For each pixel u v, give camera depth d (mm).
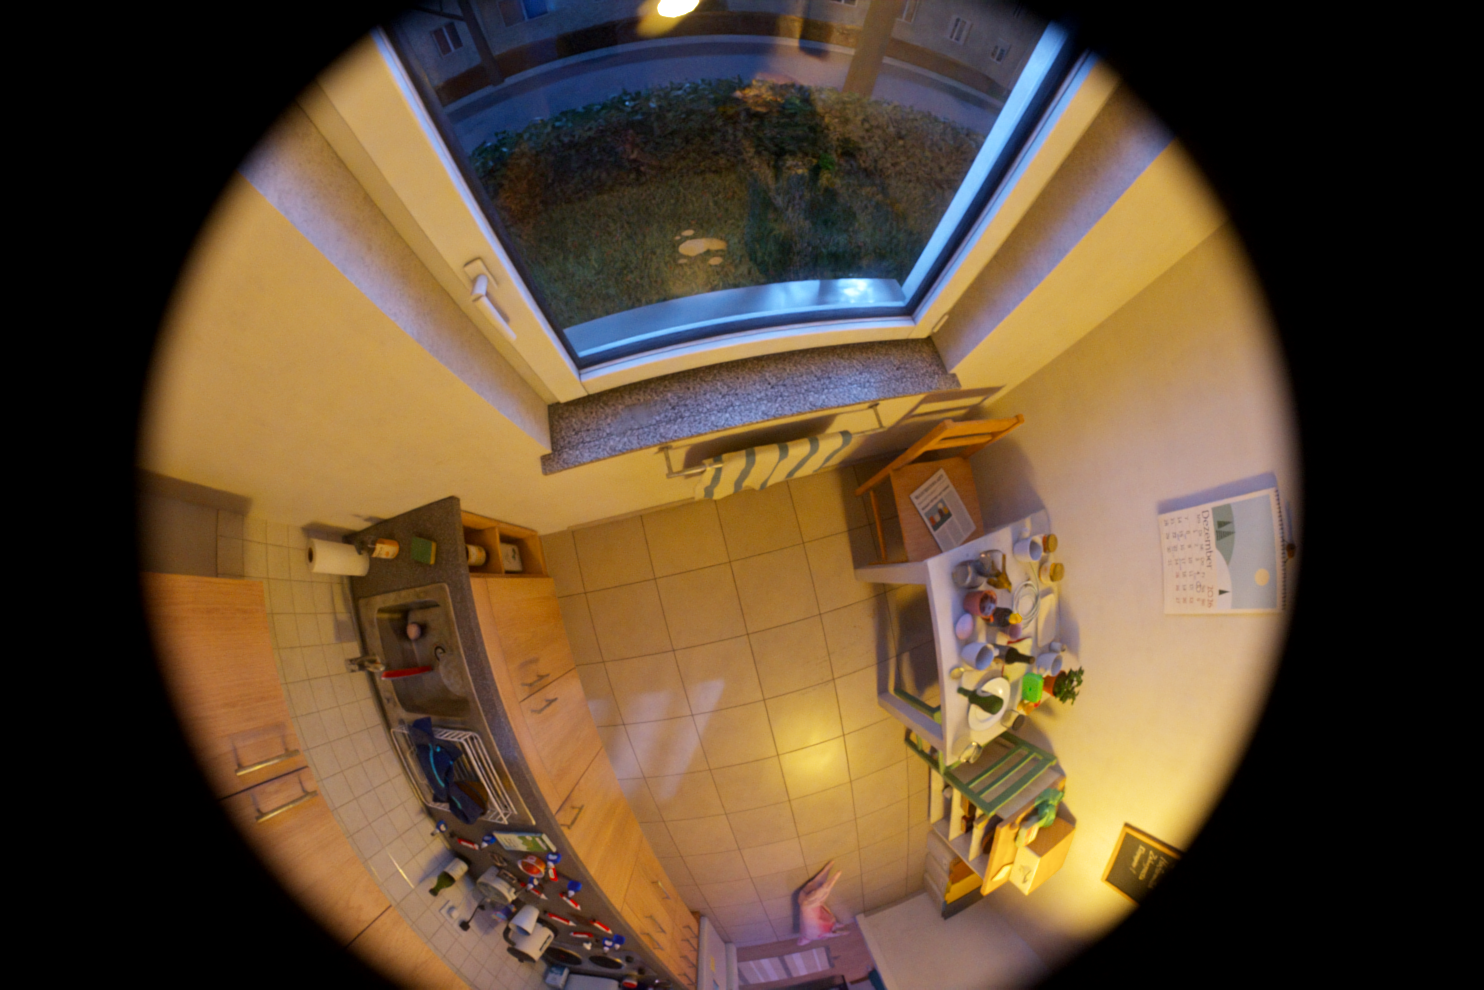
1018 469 1188
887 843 1438
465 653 814
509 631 1077
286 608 485
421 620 984
